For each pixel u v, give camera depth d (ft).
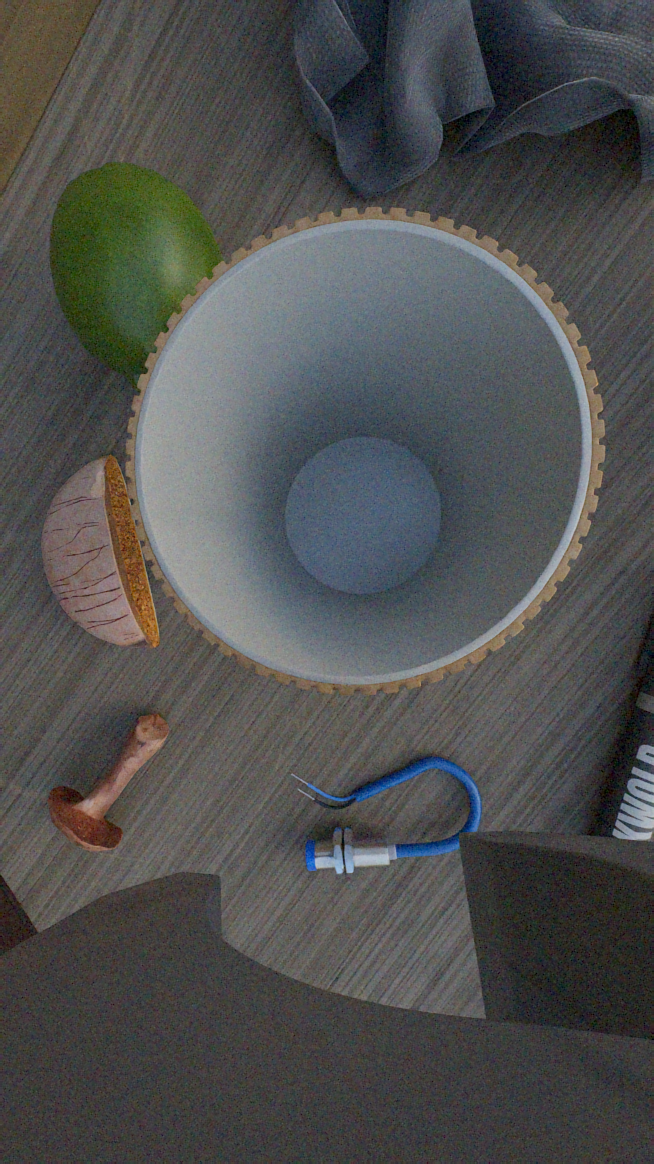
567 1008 0.229
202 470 0.463
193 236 0.575
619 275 0.660
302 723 0.734
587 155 0.662
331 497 0.706
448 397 0.502
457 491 0.606
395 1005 0.729
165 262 0.553
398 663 0.369
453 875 0.712
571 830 0.689
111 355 0.606
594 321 0.665
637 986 0.194
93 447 0.763
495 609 0.363
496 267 0.335
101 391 0.758
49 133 0.754
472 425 0.498
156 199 0.554
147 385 0.370
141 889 0.274
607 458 0.668
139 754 0.708
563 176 0.666
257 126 0.715
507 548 0.420
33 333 0.769
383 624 0.502
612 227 0.660
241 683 0.744
